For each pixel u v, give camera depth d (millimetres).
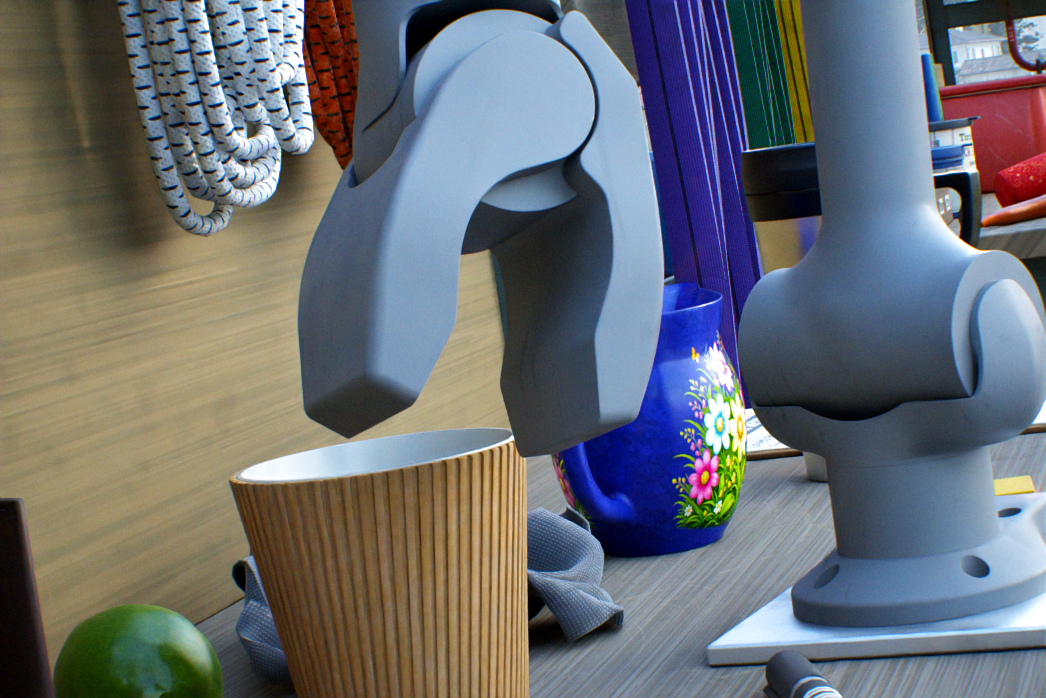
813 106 935
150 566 1137
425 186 697
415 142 699
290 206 1364
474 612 806
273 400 1307
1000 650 873
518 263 780
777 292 953
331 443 1382
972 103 3536
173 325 1195
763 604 1029
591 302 725
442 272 696
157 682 866
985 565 915
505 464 811
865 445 921
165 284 1191
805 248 1310
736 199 1918
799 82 2356
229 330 1261
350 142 1338
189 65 1099
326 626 803
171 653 871
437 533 794
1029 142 3521
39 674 599
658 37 1787
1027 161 2979
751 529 1224
